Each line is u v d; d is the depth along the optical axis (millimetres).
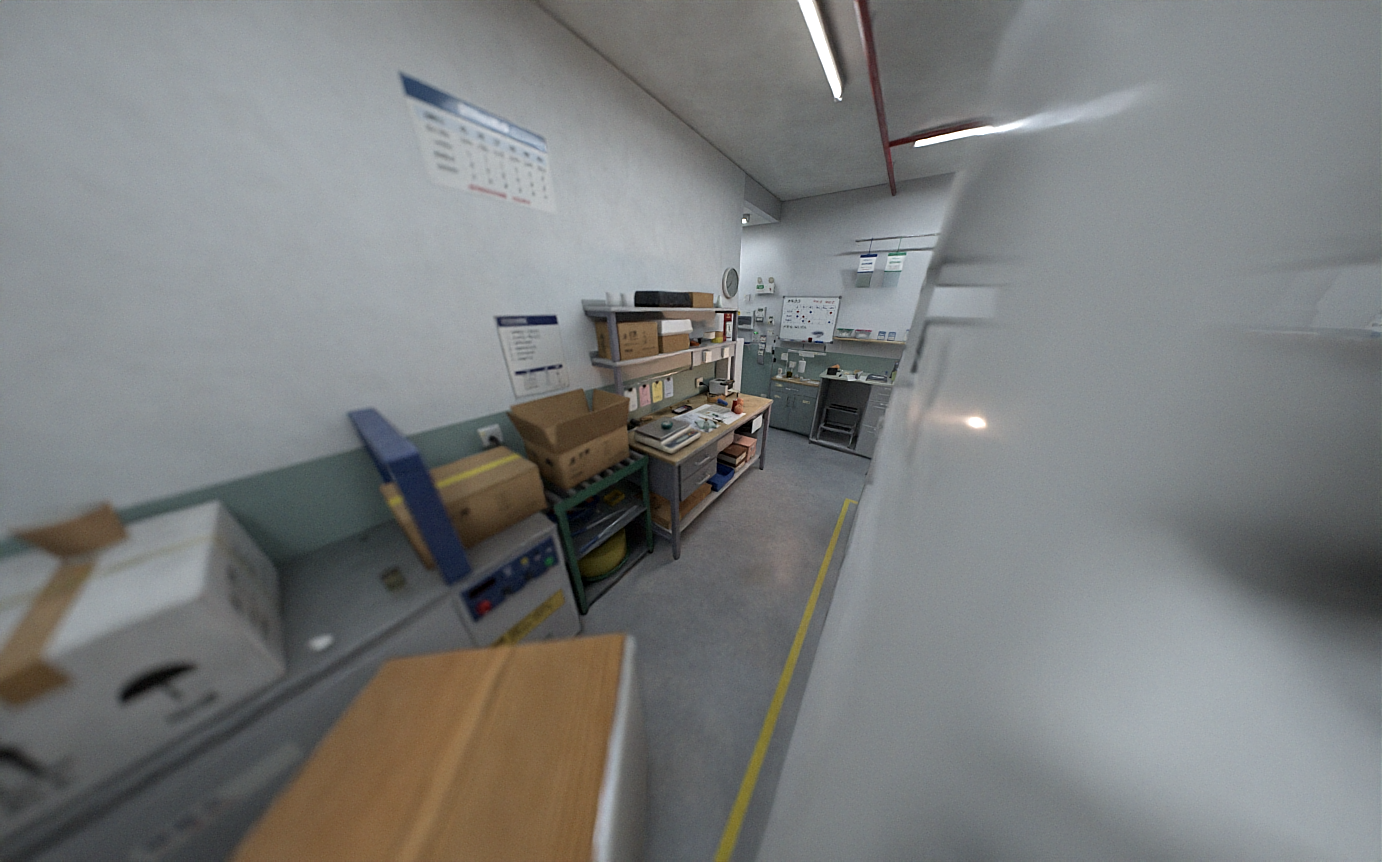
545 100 1285
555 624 1311
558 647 767
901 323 3121
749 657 1443
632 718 770
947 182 2591
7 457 631
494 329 1341
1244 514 192
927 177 2651
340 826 497
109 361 693
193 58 686
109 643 504
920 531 55
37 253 609
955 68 1444
